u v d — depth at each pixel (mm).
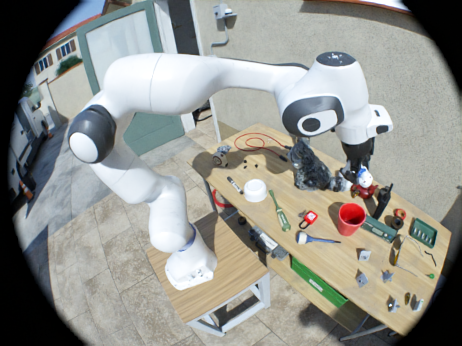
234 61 372
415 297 430
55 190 2485
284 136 1273
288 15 817
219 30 1265
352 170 492
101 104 291
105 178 414
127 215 1946
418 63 472
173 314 1176
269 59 1102
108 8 2558
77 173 2736
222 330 973
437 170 592
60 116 5380
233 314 1164
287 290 1252
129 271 1455
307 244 725
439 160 568
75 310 1076
